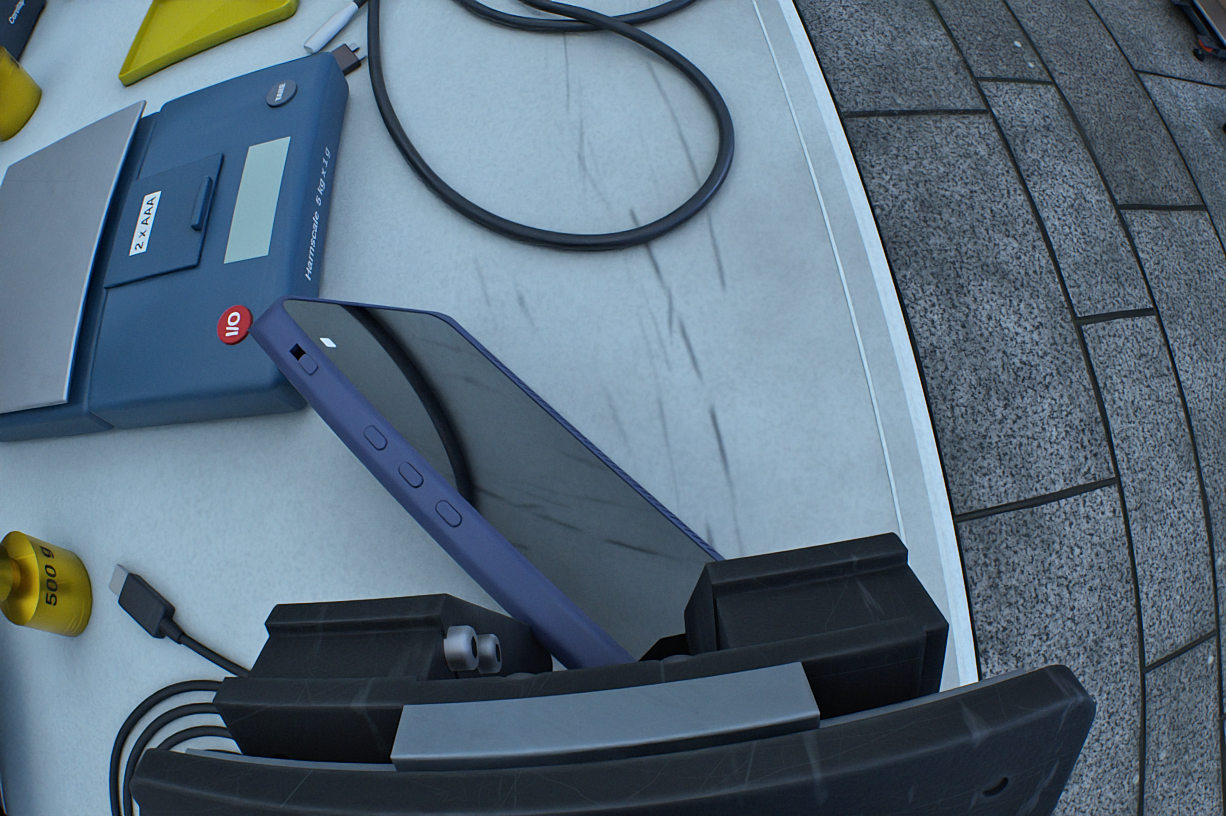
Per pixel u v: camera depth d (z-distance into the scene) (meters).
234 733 0.073
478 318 0.275
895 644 0.072
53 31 0.391
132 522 0.255
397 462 0.170
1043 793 0.062
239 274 0.251
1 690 0.229
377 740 0.073
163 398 0.239
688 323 0.270
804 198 0.285
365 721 0.072
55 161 0.278
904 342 0.265
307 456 0.261
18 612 0.202
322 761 0.074
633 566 0.194
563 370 0.266
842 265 0.274
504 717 0.069
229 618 0.242
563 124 0.302
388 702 0.072
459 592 0.243
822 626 0.082
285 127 0.273
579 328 0.271
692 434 0.256
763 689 0.068
